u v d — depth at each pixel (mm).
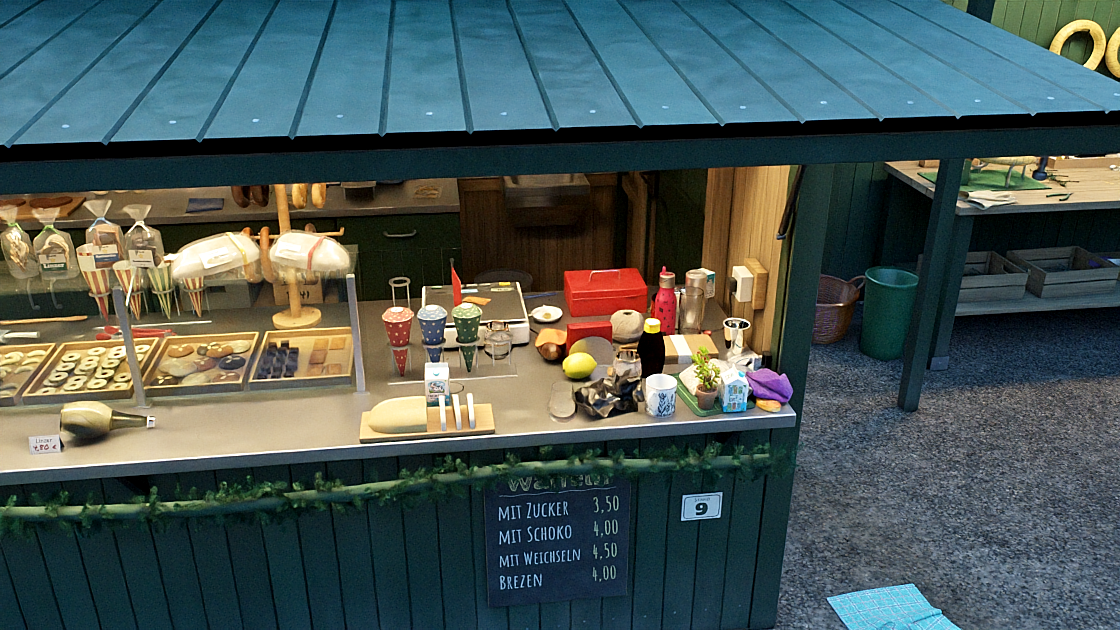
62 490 2228
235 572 2603
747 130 1067
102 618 2606
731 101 1127
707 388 2448
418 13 1492
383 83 1168
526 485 2592
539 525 2656
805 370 2574
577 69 1232
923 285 3960
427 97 1119
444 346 2759
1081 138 1137
